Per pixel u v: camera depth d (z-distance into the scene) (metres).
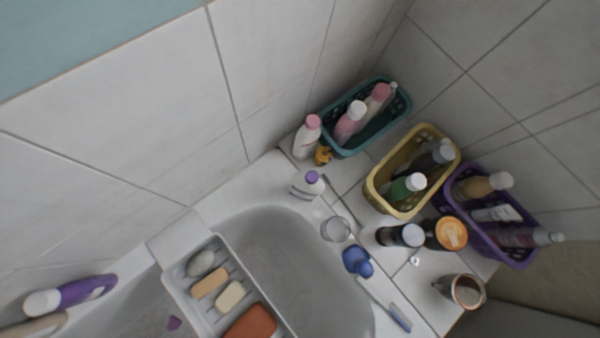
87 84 0.215
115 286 0.585
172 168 0.434
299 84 0.511
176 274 0.639
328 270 0.793
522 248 0.656
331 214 0.689
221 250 0.667
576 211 0.561
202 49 0.269
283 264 0.994
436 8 0.533
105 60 0.209
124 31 0.201
